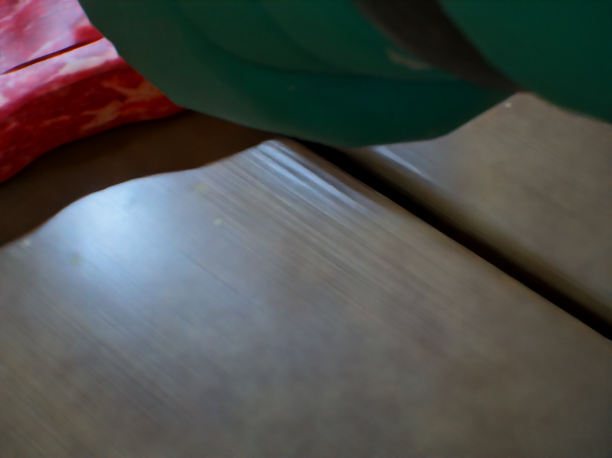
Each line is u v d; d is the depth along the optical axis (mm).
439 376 95
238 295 101
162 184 109
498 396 94
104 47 107
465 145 109
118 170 110
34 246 106
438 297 100
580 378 94
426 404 94
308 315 100
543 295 103
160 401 96
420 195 107
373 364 96
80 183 110
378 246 103
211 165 110
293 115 51
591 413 92
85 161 111
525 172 107
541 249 102
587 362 95
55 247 106
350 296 100
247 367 97
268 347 98
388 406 94
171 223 106
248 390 96
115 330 100
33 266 105
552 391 94
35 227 107
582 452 90
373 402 94
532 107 111
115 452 93
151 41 55
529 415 92
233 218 106
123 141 112
